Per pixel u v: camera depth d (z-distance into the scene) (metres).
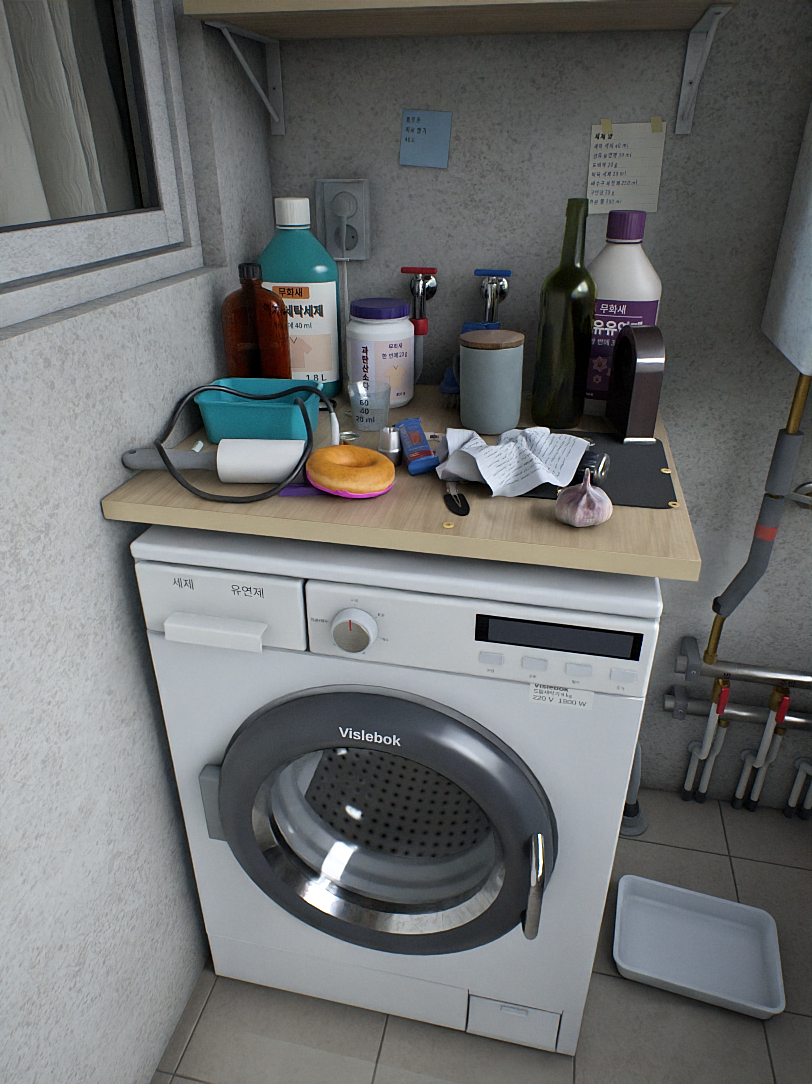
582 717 0.835
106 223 0.884
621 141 1.089
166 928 1.123
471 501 0.843
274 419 0.964
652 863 1.467
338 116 1.155
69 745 0.838
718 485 1.295
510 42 1.064
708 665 1.378
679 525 0.791
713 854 1.486
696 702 1.463
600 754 0.854
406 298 1.262
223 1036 1.179
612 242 1.015
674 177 1.097
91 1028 0.944
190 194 1.046
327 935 1.128
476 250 1.202
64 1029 0.885
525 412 1.128
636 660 0.778
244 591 0.847
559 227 1.161
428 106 1.123
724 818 1.565
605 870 0.938
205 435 1.034
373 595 0.812
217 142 1.032
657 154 1.087
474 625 0.802
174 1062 1.145
